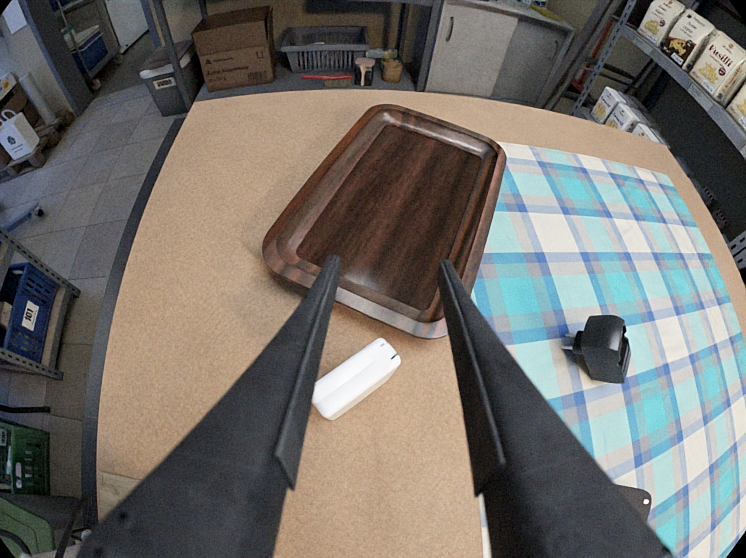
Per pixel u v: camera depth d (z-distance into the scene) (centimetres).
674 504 23.9
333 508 25.5
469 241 37.4
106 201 136.2
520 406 5.9
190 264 36.5
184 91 136.6
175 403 28.7
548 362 33.7
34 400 84.5
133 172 146.6
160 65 136.1
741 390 31.5
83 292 111.3
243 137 48.1
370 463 27.9
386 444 28.9
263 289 35.7
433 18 119.7
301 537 23.8
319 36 177.8
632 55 103.7
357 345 33.6
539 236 42.5
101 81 207.2
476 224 38.4
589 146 56.5
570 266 40.5
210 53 130.7
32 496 50.9
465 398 7.6
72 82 157.2
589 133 59.3
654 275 41.4
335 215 39.1
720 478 24.4
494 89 183.7
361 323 34.7
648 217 48.1
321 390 22.1
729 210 73.2
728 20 43.3
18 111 131.7
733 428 28.2
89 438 25.2
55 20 112.1
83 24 177.8
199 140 47.6
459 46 153.2
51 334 90.8
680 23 49.8
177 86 153.5
